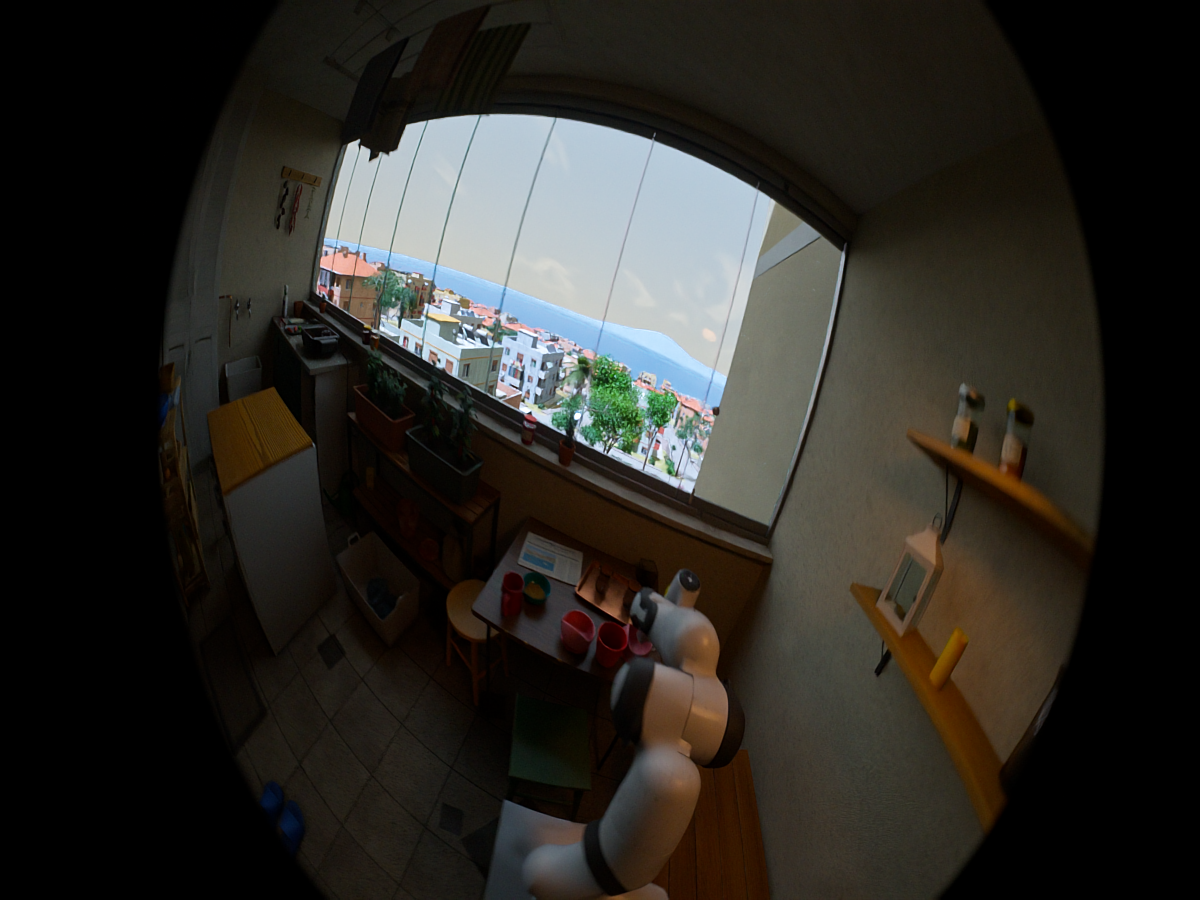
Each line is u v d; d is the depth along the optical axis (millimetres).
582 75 1050
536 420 1362
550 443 1431
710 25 594
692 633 401
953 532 367
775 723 808
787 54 551
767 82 720
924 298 588
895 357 741
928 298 566
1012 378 205
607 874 165
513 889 219
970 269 350
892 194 742
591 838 208
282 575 475
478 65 510
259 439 438
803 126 815
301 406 1097
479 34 490
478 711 987
